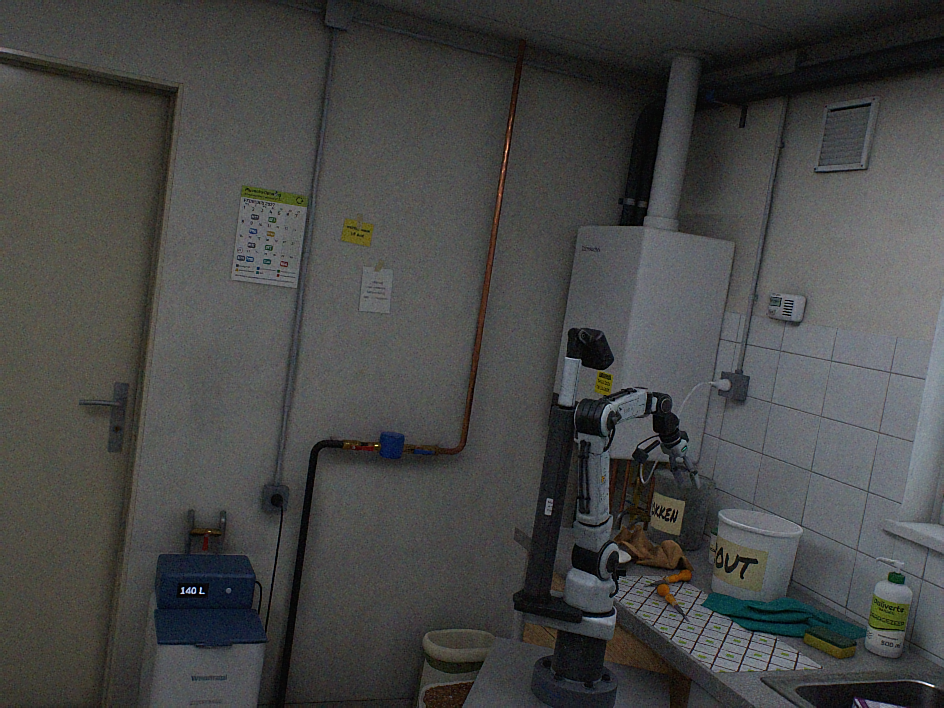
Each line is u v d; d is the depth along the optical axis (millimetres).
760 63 2879
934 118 2245
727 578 2288
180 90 2770
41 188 2792
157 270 2817
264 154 2886
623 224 3339
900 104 2347
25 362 2841
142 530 2904
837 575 2380
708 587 2377
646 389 1911
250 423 2984
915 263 2253
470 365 3242
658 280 2802
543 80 3197
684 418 2906
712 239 2857
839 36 2554
